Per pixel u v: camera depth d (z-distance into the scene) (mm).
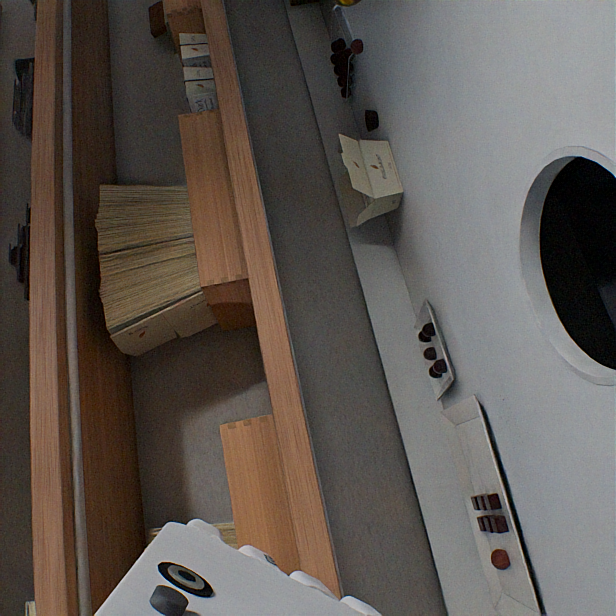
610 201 620
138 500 891
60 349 700
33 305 714
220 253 809
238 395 981
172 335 905
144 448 948
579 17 379
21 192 1173
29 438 959
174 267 847
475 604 825
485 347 695
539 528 627
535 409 581
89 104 1058
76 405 707
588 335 734
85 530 652
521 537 689
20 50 1350
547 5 414
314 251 1093
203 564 78
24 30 1379
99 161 1058
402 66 804
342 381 986
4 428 968
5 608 849
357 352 1007
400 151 906
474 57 561
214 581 73
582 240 607
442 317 855
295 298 1054
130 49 1335
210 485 921
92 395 782
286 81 1275
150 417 970
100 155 1073
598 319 742
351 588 852
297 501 609
